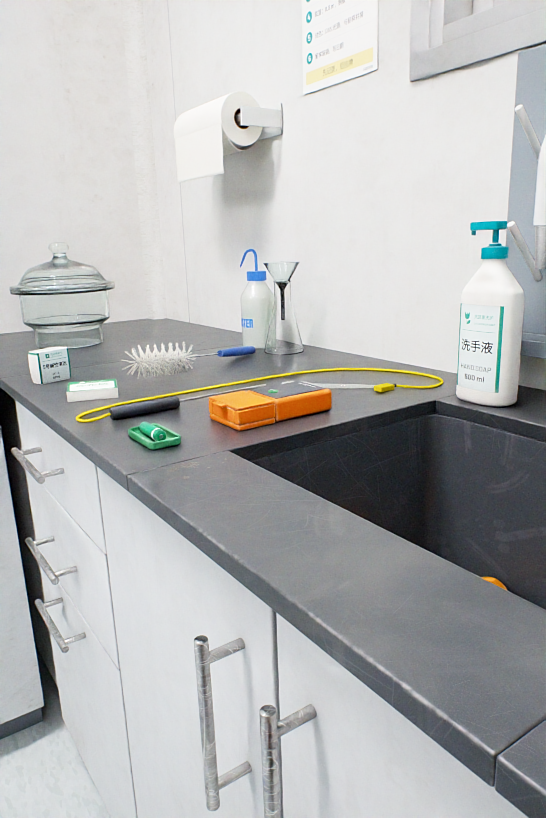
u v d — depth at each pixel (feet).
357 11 3.522
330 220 4.045
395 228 3.590
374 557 1.477
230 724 1.876
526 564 2.612
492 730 0.951
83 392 3.064
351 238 3.911
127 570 2.469
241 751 1.843
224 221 5.138
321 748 1.449
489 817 1.031
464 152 3.118
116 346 4.706
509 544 2.666
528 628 1.192
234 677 1.790
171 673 2.247
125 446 2.358
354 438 2.627
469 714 0.985
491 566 2.770
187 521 1.709
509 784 0.893
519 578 2.655
